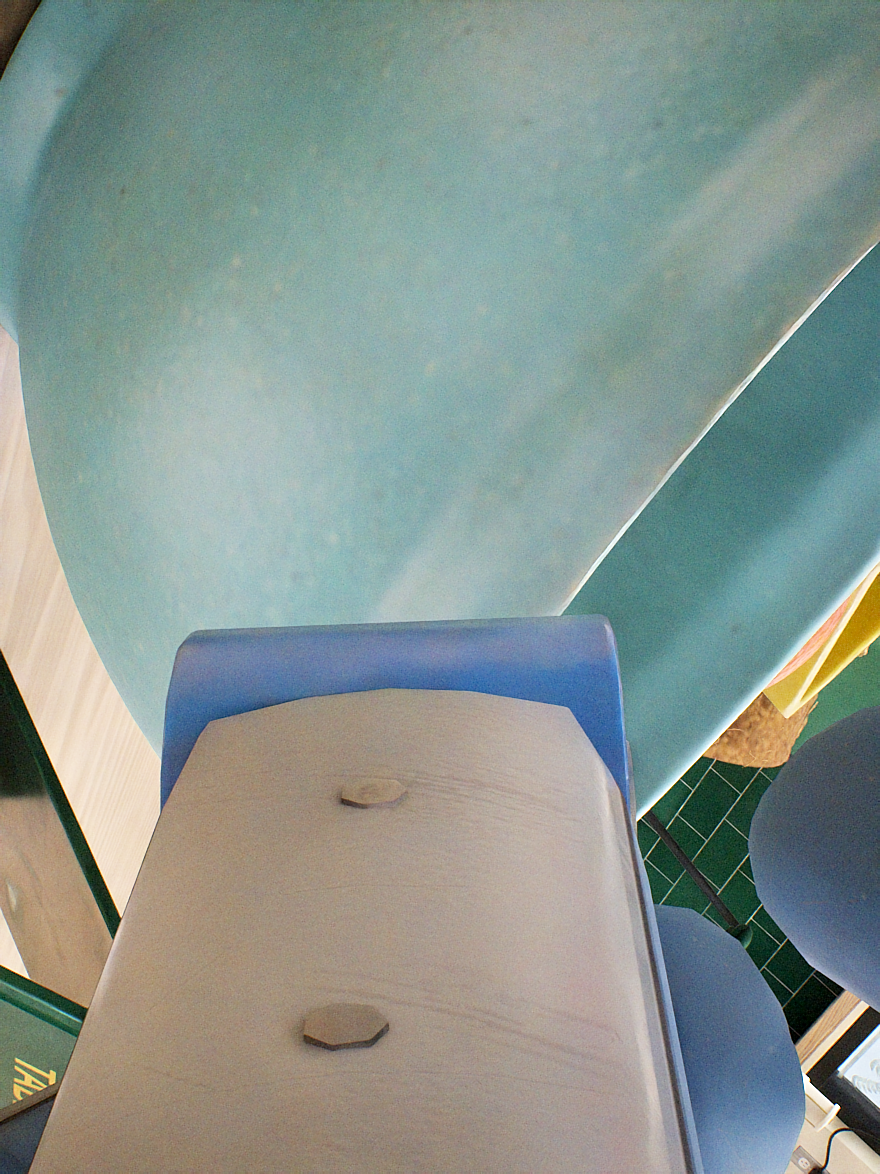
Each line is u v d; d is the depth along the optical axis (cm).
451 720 7.2
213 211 21.3
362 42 20.9
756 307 18.5
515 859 6.2
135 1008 5.4
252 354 20.7
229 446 20.9
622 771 7.7
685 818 509.5
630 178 19.3
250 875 6.1
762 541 33.7
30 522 34.5
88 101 23.9
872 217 18.6
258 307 20.7
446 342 19.5
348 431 20.0
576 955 5.6
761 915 506.7
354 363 20.0
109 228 22.6
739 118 19.3
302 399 20.3
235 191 21.1
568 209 19.3
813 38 19.7
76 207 23.4
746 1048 11.6
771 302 18.5
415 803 6.5
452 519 19.5
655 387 18.6
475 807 6.5
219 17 22.3
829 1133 524.8
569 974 5.5
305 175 20.6
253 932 5.7
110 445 22.5
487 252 19.5
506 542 19.1
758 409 33.7
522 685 7.9
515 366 19.3
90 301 22.8
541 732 7.2
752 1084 11.6
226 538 21.2
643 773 32.9
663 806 512.6
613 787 7.4
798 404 33.5
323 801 6.6
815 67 19.5
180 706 7.9
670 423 18.5
